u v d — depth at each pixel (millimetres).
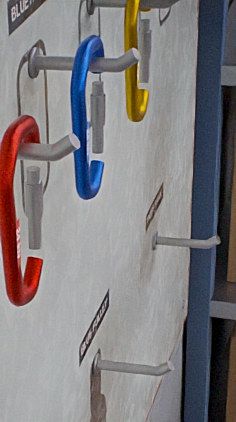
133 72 890
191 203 1524
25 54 758
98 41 765
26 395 863
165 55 1223
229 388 1867
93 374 1074
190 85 1400
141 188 1187
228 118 1961
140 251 1224
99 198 1012
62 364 958
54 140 850
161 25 1182
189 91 1399
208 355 1763
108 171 1033
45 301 882
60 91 849
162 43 1199
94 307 1046
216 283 1748
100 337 1086
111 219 1069
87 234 986
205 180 1603
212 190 1608
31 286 690
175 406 1770
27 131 637
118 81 1027
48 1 792
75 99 746
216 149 1575
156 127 1224
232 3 1759
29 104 780
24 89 765
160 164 1273
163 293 1399
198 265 1677
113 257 1098
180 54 1308
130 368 1064
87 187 788
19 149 635
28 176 673
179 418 1828
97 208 1009
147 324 1319
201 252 1664
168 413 1709
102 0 891
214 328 2120
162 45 1200
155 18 1149
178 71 1309
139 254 1221
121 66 752
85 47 748
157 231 1307
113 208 1071
